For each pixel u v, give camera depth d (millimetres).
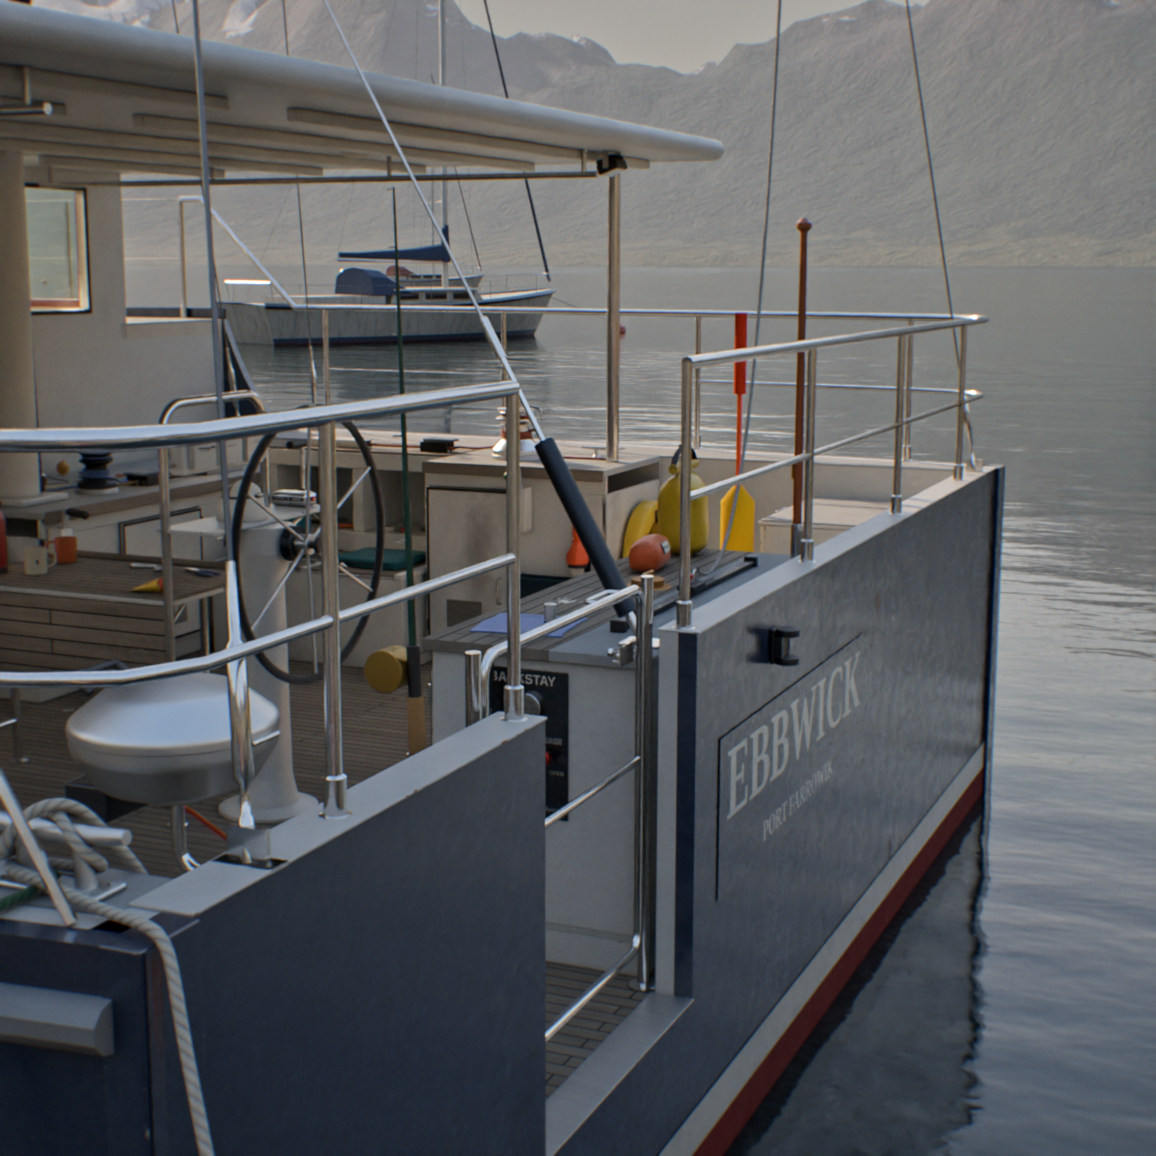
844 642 5666
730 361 4546
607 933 4664
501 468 7964
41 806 2531
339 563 8272
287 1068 2721
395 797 2991
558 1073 4093
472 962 3300
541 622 4926
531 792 3492
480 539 8081
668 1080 4379
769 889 5079
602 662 4523
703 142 7506
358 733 7055
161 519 5703
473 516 8077
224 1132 2573
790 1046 5398
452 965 3223
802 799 5321
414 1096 3121
